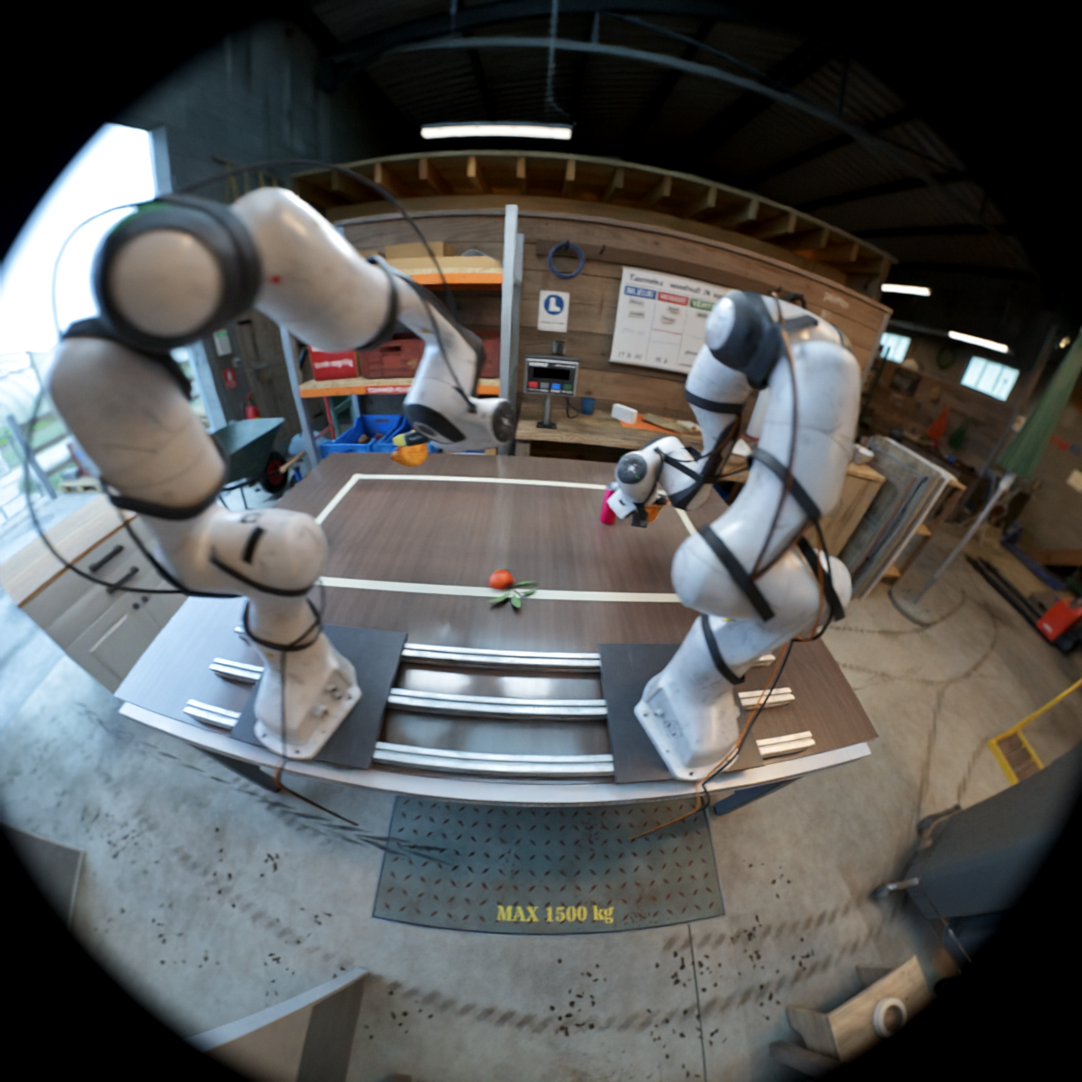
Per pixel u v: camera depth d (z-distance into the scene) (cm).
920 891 56.5
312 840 88.1
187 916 56.1
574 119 383.9
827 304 147.8
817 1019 38.3
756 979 58.0
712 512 126.6
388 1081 36.1
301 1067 24.2
